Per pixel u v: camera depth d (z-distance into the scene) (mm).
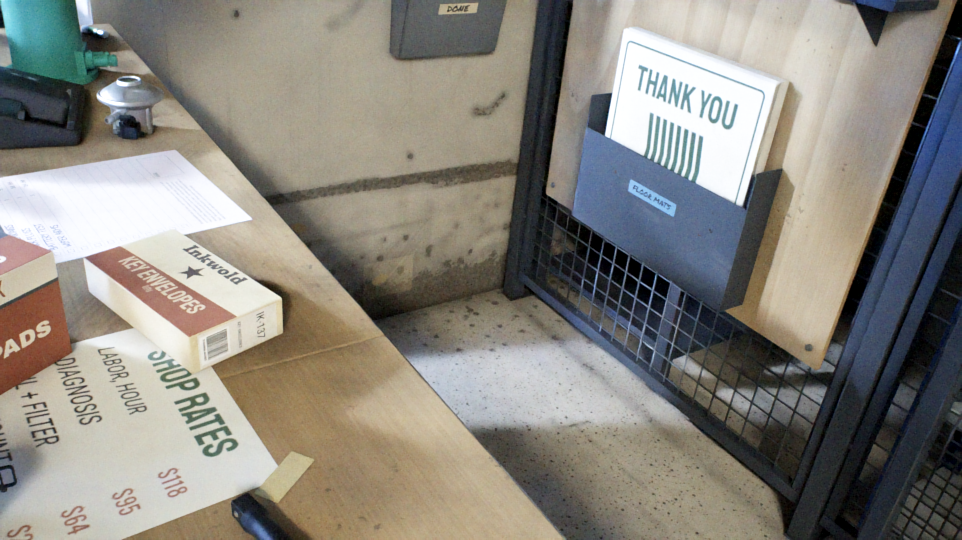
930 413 1386
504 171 2410
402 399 611
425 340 2343
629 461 1971
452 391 2148
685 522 1813
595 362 2322
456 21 2002
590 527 1775
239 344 638
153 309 624
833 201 1525
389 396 613
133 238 787
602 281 2513
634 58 1816
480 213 2436
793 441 2092
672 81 1735
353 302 723
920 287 1439
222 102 1853
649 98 1802
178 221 826
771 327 1708
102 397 583
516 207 2446
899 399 2295
